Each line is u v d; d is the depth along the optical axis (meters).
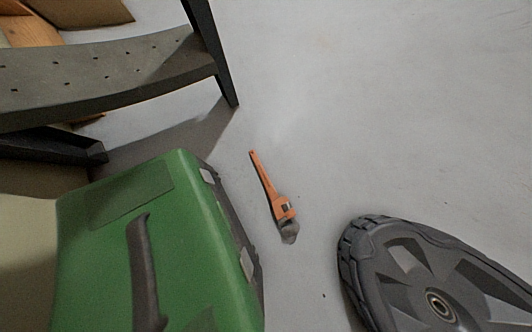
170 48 0.345
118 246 0.218
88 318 0.196
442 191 0.406
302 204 0.396
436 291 0.297
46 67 0.312
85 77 0.308
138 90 0.307
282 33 0.678
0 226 0.312
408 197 0.401
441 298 0.297
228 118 0.515
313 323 0.317
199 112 0.527
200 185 0.258
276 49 0.644
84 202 0.240
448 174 0.422
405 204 0.394
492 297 0.300
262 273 0.329
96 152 0.466
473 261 0.300
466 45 0.580
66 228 0.230
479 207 0.394
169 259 0.209
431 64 0.564
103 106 0.307
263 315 0.226
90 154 0.464
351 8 0.704
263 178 0.409
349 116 0.504
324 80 0.570
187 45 0.349
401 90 0.533
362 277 0.284
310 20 0.698
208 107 0.535
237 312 0.188
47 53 0.324
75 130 0.499
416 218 0.383
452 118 0.484
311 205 0.395
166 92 0.334
